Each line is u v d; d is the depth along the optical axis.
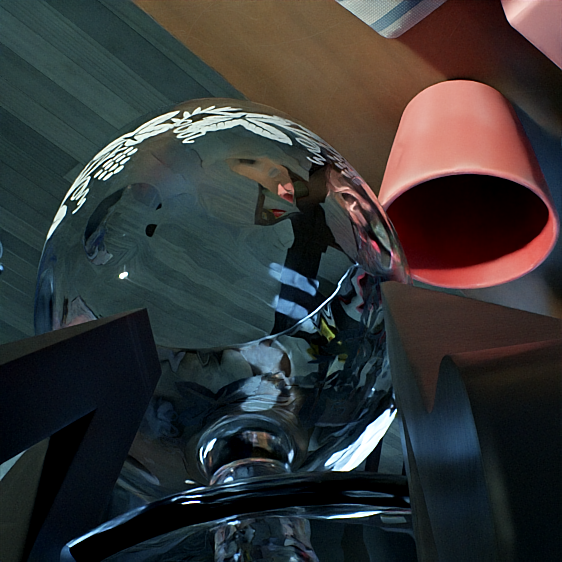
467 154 0.363
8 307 2.076
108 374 0.087
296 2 0.394
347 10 0.394
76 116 1.422
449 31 0.397
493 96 0.412
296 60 0.428
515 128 0.395
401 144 0.405
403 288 0.083
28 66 1.322
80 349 0.082
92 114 1.414
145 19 1.214
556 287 0.581
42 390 0.074
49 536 0.072
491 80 0.421
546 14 0.287
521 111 0.437
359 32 0.406
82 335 0.082
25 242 1.798
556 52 0.302
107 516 3.130
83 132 1.458
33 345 0.077
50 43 1.273
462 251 0.447
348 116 0.460
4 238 1.793
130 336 0.093
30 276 1.924
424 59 0.416
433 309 0.067
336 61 0.425
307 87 0.444
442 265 0.442
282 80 0.442
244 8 0.401
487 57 0.408
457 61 0.413
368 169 0.497
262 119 0.171
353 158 0.490
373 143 0.476
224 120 0.165
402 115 0.446
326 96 0.448
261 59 0.430
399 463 2.706
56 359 0.077
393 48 0.412
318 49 0.419
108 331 0.088
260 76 0.441
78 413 0.080
